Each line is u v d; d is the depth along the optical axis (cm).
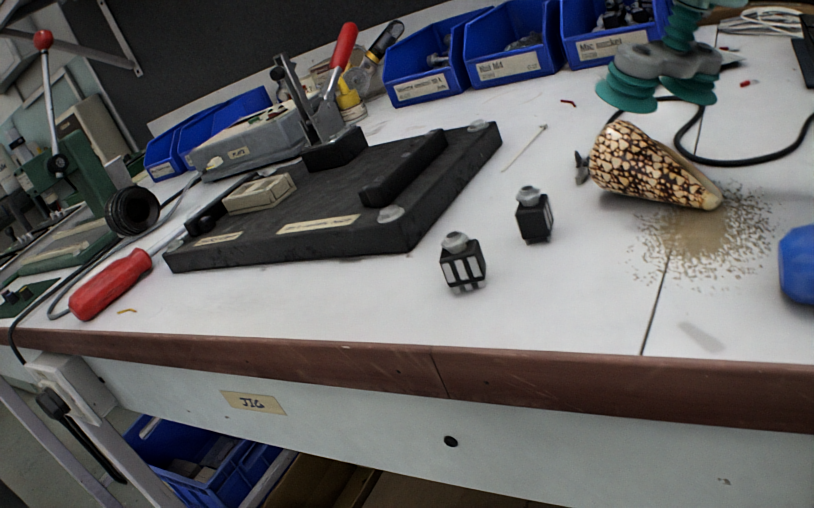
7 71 161.7
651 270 25.2
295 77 46.5
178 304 45.1
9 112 199.5
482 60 61.0
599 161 29.7
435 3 99.8
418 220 36.4
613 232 28.9
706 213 27.1
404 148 47.2
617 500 29.7
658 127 37.6
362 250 37.7
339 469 139.4
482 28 65.0
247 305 39.3
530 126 47.0
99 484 152.1
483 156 42.9
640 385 21.8
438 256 34.1
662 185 27.7
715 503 25.9
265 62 128.1
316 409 39.2
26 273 88.9
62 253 78.8
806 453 21.0
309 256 40.8
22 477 213.2
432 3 100.1
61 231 94.5
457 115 58.1
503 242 32.4
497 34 68.0
